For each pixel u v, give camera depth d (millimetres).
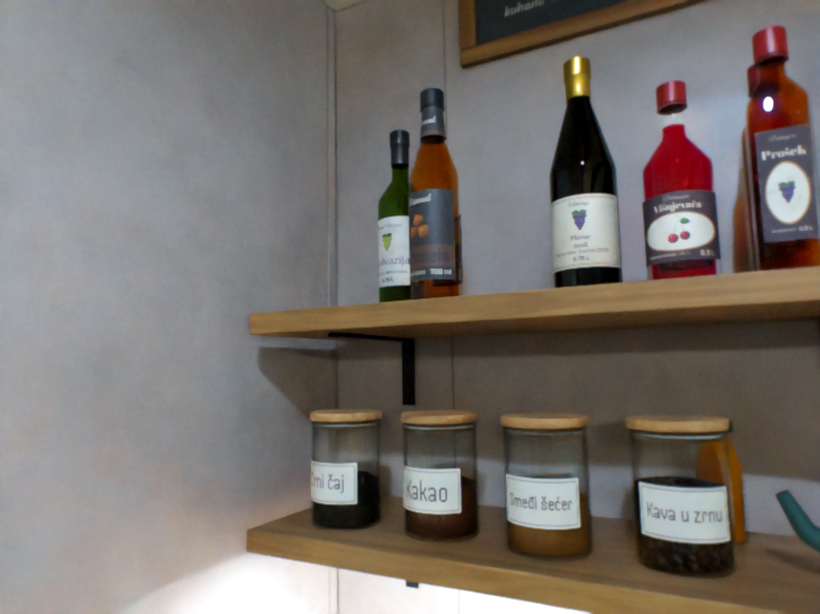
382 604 1017
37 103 638
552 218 702
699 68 849
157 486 740
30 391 611
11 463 590
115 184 717
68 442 643
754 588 569
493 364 959
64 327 648
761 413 774
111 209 710
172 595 749
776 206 585
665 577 603
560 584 607
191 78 837
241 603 853
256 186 944
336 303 1132
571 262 669
